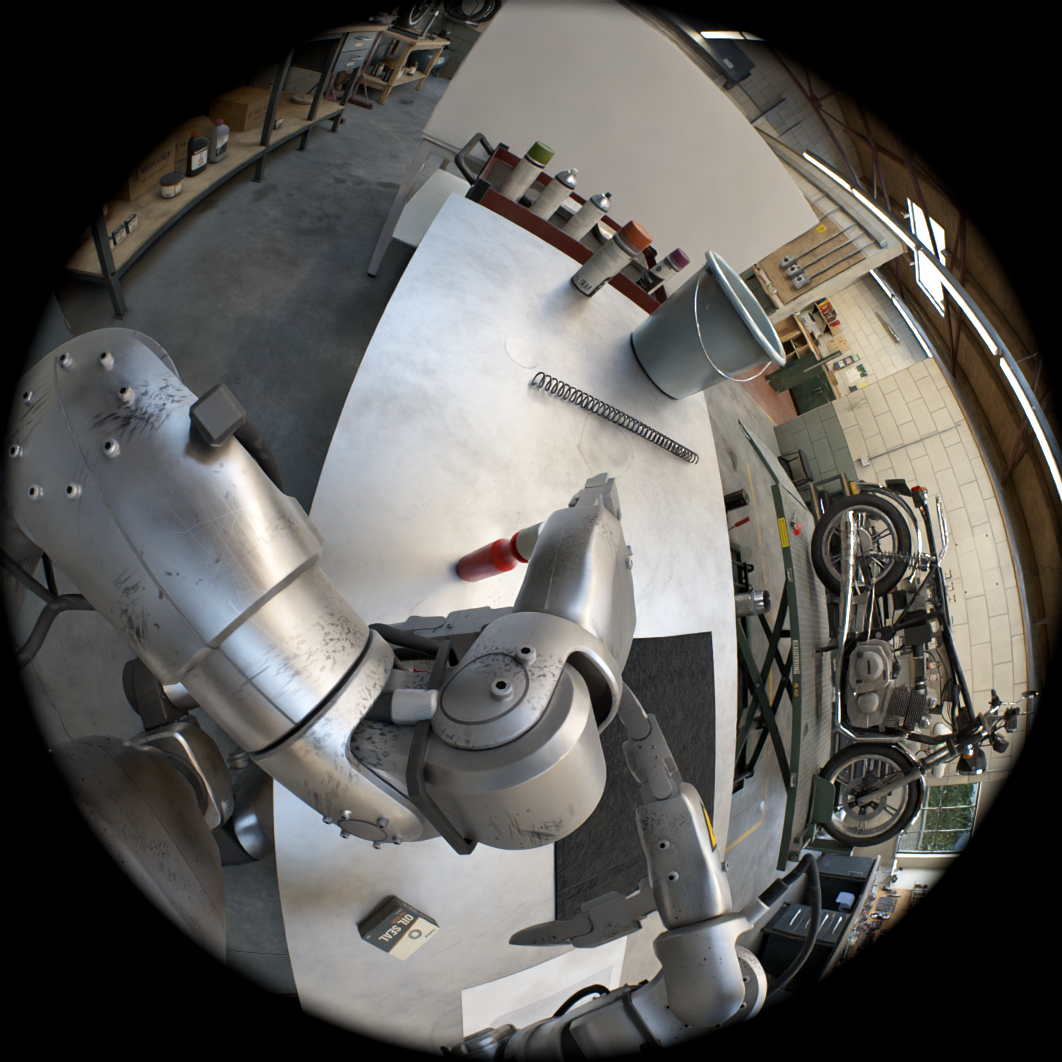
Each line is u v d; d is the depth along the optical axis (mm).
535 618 123
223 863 252
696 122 685
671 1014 67
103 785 89
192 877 112
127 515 52
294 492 1051
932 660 2131
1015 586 1521
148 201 597
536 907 320
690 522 700
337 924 204
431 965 227
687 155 809
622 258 617
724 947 87
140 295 759
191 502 63
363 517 356
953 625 2031
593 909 139
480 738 83
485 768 77
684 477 733
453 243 540
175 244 848
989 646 1643
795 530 1844
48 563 64
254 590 70
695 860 128
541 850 352
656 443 682
